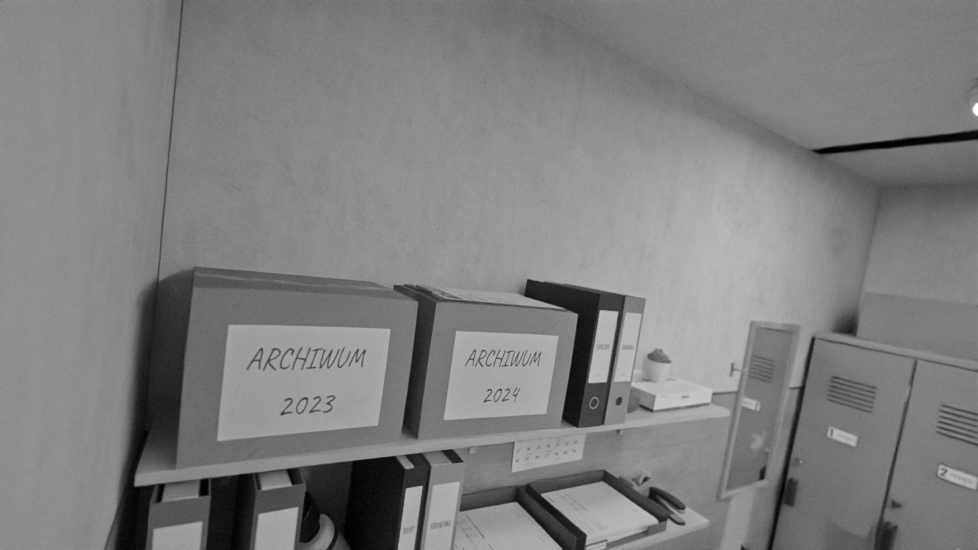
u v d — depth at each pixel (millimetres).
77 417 371
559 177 1261
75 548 407
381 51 969
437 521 850
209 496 647
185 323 855
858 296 2385
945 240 2126
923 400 1782
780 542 2169
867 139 1712
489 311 873
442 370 839
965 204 2079
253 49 850
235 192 867
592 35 1238
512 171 1180
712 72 1353
